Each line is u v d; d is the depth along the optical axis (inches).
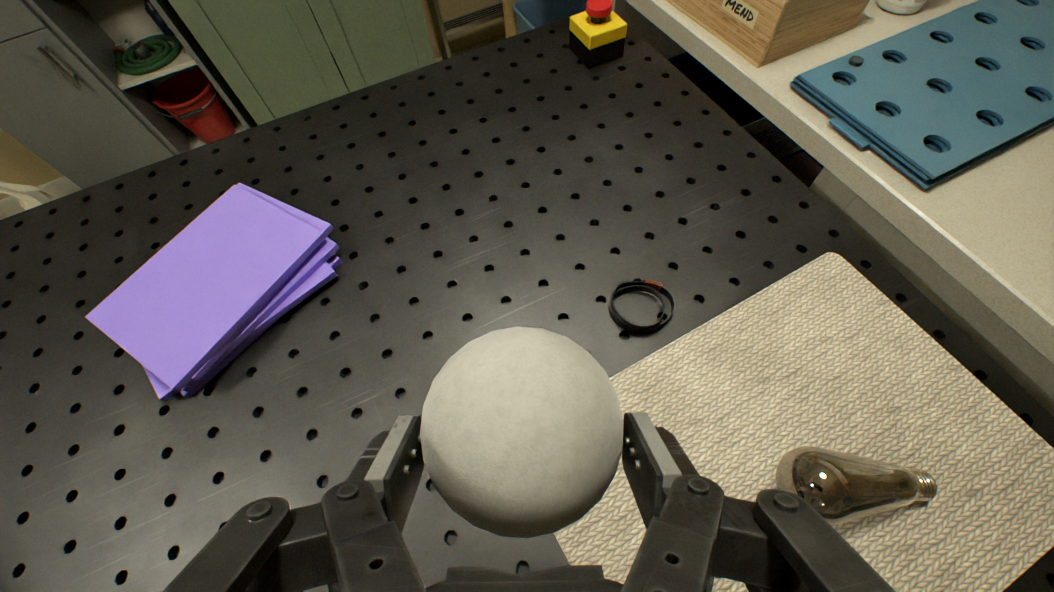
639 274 20.53
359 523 3.77
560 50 29.25
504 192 23.53
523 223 22.44
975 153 20.30
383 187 24.32
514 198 23.28
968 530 14.66
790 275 19.82
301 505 16.66
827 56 25.84
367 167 25.17
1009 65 23.07
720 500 4.00
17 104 54.60
